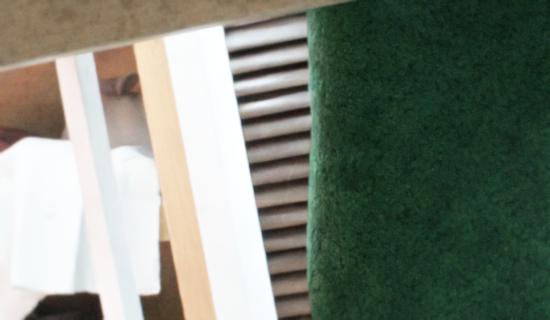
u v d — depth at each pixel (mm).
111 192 1236
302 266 1351
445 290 440
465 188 444
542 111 447
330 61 452
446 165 444
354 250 447
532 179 448
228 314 775
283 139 1355
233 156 773
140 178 1501
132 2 420
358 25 446
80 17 423
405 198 443
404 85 444
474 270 442
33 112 1969
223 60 777
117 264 1229
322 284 453
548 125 448
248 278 770
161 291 1954
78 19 424
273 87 1343
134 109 1752
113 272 1227
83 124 1223
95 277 1498
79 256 1505
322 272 453
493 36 445
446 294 440
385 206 443
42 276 1485
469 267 442
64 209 1498
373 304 443
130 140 1739
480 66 445
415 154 443
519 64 446
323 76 454
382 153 444
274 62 1341
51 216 1501
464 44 445
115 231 1233
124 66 1939
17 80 1970
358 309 444
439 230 442
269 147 1355
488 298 443
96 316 1629
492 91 446
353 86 447
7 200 1525
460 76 445
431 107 444
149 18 419
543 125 448
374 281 443
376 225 444
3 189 1528
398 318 440
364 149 446
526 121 447
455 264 441
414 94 444
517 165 447
